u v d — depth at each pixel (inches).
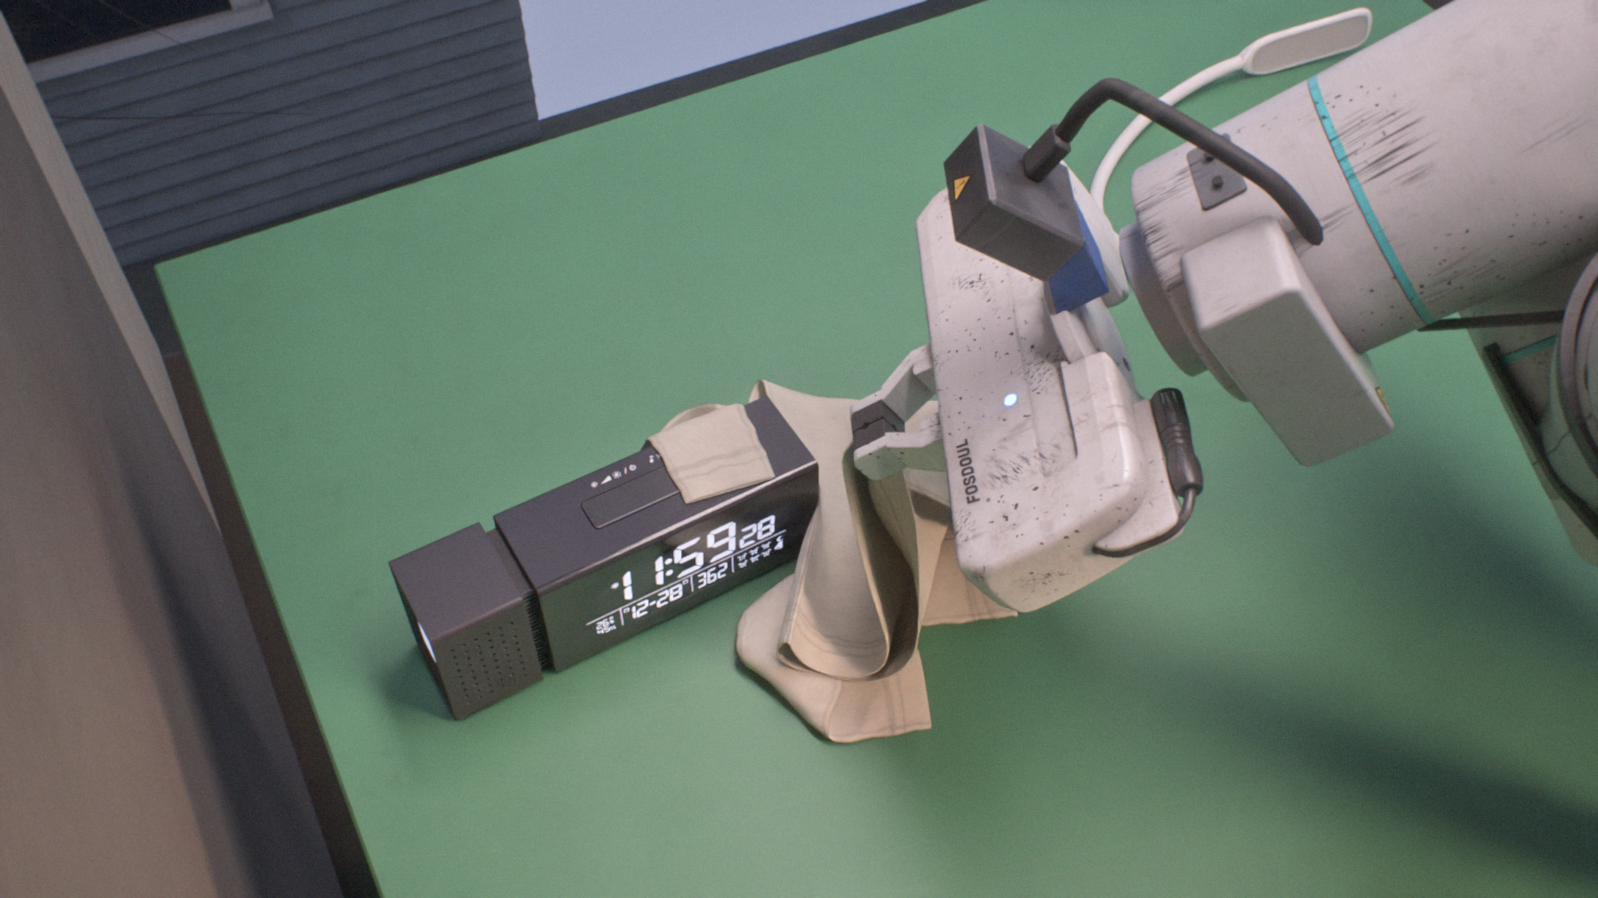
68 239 48.60
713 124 38.48
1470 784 27.45
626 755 27.71
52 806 18.76
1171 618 29.56
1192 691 28.58
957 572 29.88
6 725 18.10
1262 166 20.34
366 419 32.52
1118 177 37.33
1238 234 20.86
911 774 27.51
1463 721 28.23
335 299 34.68
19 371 29.05
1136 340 34.03
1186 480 21.43
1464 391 33.16
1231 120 22.39
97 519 31.54
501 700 28.39
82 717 22.52
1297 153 20.95
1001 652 29.08
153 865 23.47
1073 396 22.74
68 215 51.86
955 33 40.81
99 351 44.70
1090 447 22.05
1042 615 29.59
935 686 28.62
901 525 26.90
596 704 28.35
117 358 49.32
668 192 36.92
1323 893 26.18
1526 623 29.54
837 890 26.17
